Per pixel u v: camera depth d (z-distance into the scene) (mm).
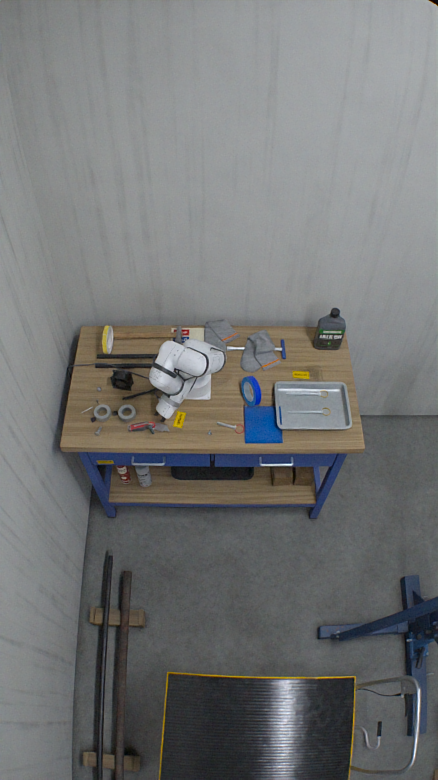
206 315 2448
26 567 1836
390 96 1478
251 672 2393
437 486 2897
